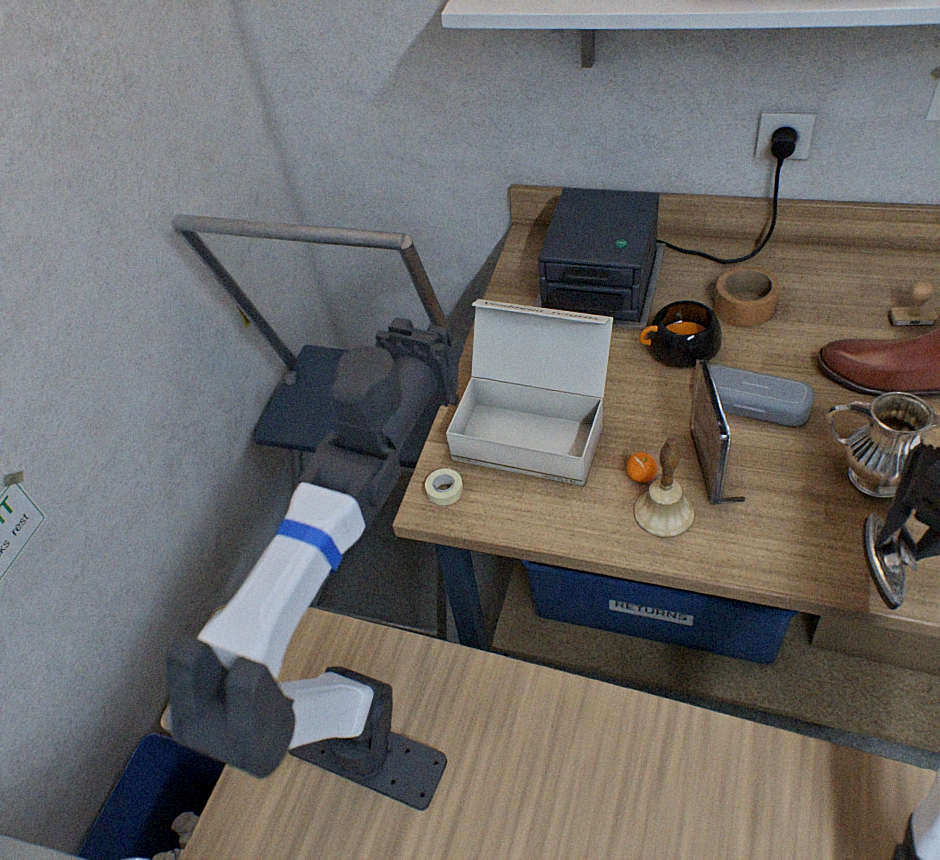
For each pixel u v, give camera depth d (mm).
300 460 1873
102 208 1350
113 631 1515
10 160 1179
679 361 1431
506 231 1806
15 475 1257
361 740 1018
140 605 1577
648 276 1577
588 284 1505
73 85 1267
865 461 1205
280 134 1790
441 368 967
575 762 1094
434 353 958
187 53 1499
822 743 1075
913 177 1489
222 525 1803
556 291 1521
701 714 1113
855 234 1570
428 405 1711
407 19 1532
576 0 1202
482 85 1581
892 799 1028
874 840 1003
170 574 1651
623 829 1039
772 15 1113
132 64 1375
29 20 1184
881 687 1740
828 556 1197
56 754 1427
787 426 1347
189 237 1449
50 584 1354
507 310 1319
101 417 1409
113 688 1539
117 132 1361
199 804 1764
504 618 1935
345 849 1064
